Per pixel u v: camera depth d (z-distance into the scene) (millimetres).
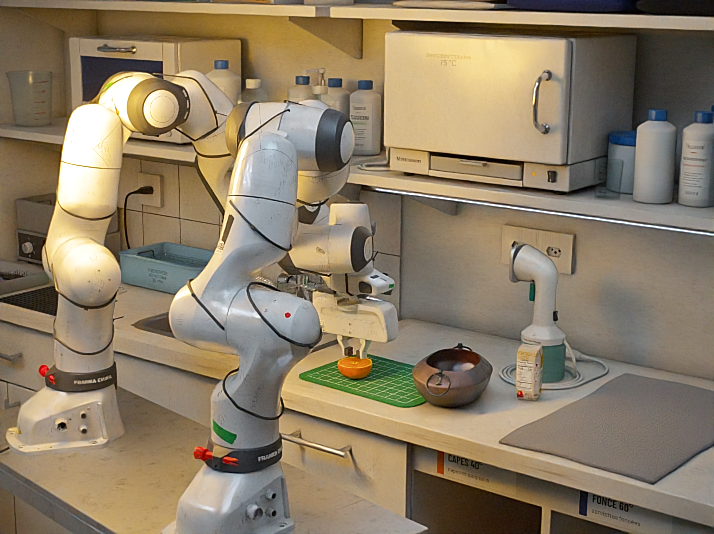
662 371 2616
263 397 1946
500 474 2245
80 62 3151
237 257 1931
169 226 3461
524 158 2370
